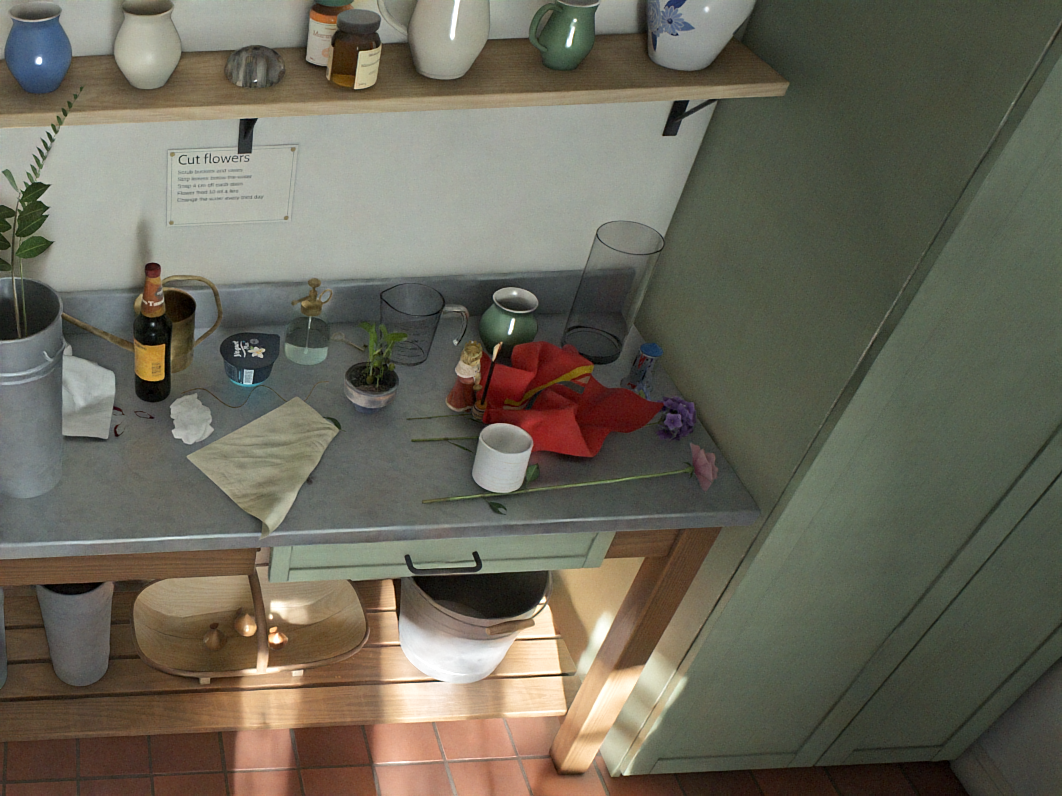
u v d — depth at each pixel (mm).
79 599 2041
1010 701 2052
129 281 1968
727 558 1788
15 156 1784
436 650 2186
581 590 2345
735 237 1726
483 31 1513
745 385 1717
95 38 1650
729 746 2144
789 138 1582
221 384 1901
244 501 1682
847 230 1469
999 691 2026
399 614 2393
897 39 1364
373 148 1799
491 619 2042
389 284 1970
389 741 2323
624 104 1760
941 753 2184
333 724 2200
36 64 1515
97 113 1521
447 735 2330
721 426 1788
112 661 2319
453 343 1972
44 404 1571
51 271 1947
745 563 1742
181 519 1658
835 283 1498
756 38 1649
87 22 1632
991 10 1221
